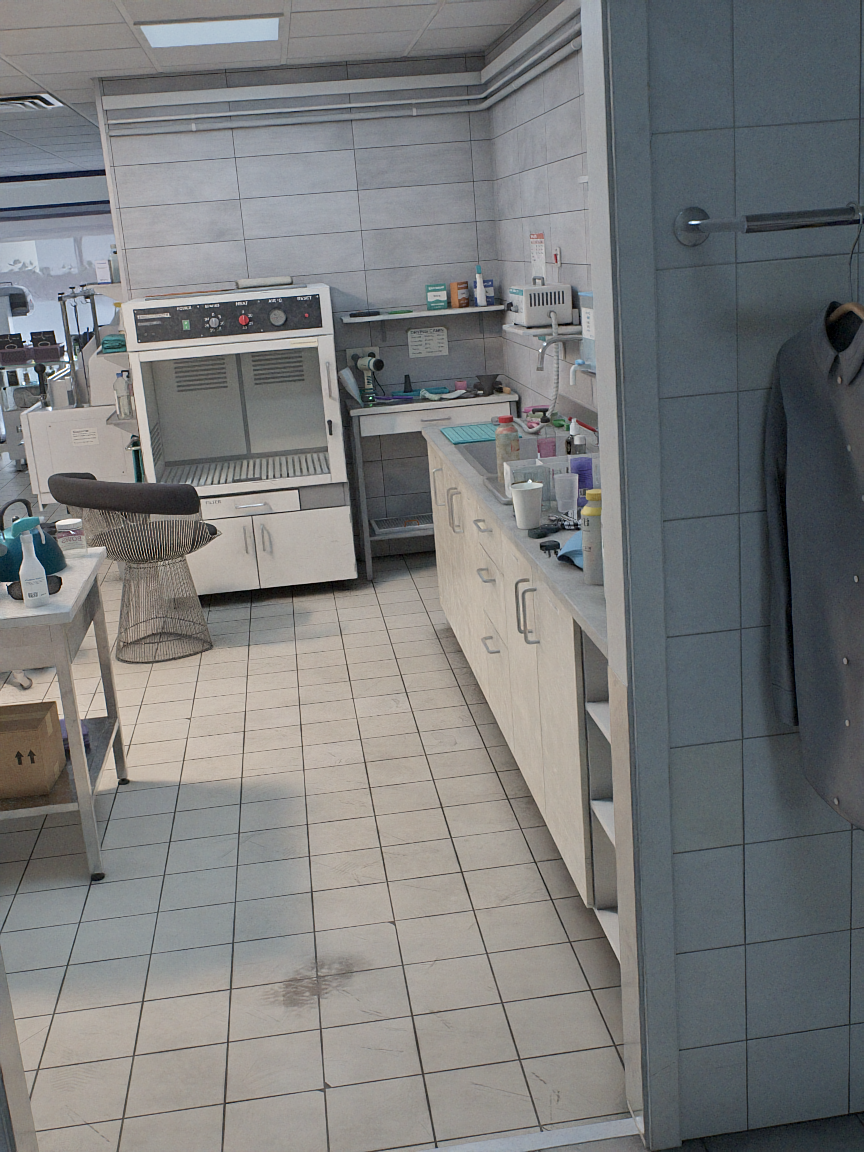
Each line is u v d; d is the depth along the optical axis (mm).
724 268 1942
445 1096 2518
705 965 2253
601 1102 2465
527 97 5407
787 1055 2324
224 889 3407
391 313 6370
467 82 6273
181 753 4364
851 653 1802
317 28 5195
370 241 6437
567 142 4792
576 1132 2386
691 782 2157
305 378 6537
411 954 3027
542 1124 2417
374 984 2917
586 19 1907
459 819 3706
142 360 5778
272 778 4098
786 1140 2325
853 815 1830
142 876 3515
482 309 6367
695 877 2205
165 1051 2732
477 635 4369
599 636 2436
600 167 1917
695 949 2242
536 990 2844
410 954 3027
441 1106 2490
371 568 6400
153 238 6300
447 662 5077
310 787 4007
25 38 4895
